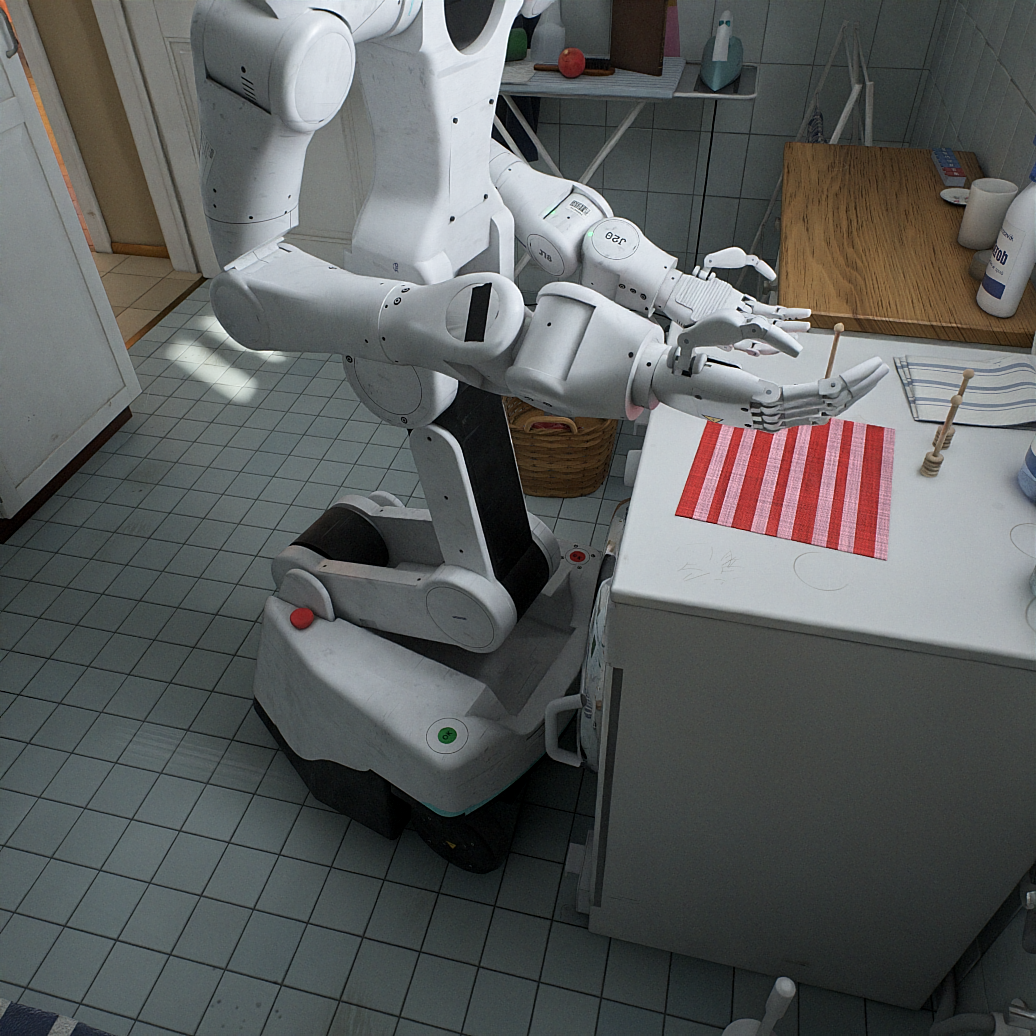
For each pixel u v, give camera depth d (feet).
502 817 5.320
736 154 9.004
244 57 2.239
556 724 4.017
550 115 9.201
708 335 2.066
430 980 4.614
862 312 4.360
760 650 2.945
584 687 3.884
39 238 6.944
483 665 4.975
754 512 3.203
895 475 3.359
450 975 4.631
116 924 4.877
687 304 3.509
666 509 3.237
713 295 3.528
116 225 11.502
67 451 7.590
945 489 3.288
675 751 3.444
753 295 9.960
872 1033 4.376
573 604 5.149
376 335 2.629
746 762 3.378
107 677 6.218
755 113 8.705
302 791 5.482
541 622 5.211
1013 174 5.184
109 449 8.327
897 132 8.508
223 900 4.970
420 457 3.954
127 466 8.116
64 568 7.087
